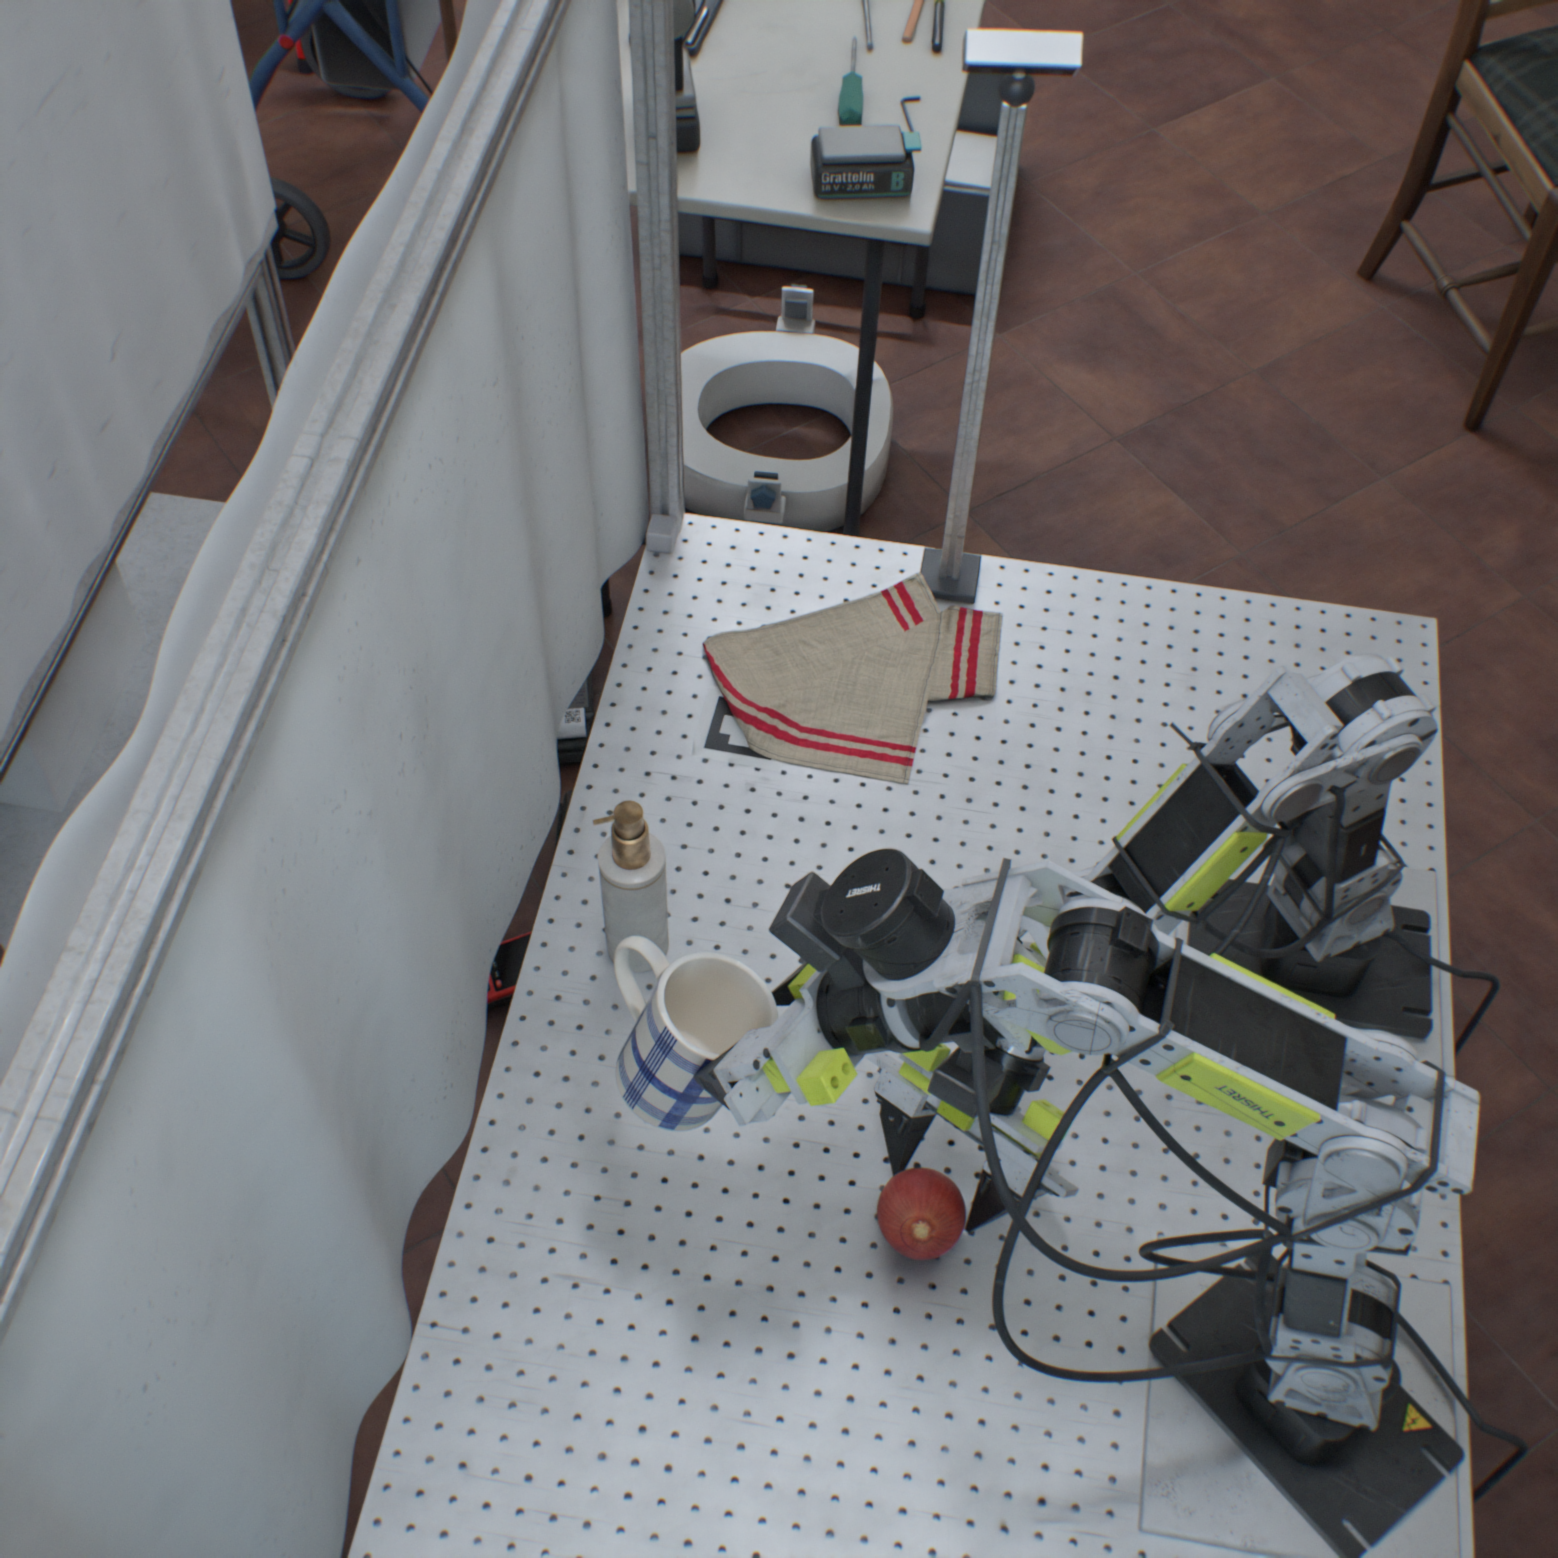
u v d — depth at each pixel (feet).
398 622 4.047
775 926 3.743
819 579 6.501
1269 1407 4.664
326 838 3.809
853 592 6.470
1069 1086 5.387
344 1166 4.109
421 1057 4.750
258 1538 3.988
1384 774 4.514
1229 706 4.509
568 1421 4.806
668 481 6.415
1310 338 10.826
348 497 3.129
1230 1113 3.597
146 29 6.294
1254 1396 4.701
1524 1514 7.016
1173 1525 4.647
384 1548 4.617
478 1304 4.980
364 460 3.180
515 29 3.855
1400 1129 3.812
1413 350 10.783
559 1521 4.662
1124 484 10.111
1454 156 11.855
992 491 10.061
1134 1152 5.271
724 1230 5.114
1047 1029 3.516
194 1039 3.244
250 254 7.434
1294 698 4.376
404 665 4.133
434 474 4.110
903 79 7.874
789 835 5.875
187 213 6.832
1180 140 11.896
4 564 5.902
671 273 5.716
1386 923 5.306
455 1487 4.705
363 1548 4.616
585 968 5.582
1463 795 8.948
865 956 3.589
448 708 4.592
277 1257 3.916
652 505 6.521
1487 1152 7.871
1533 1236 7.658
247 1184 3.653
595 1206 5.147
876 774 6.014
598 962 5.595
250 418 10.275
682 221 10.903
